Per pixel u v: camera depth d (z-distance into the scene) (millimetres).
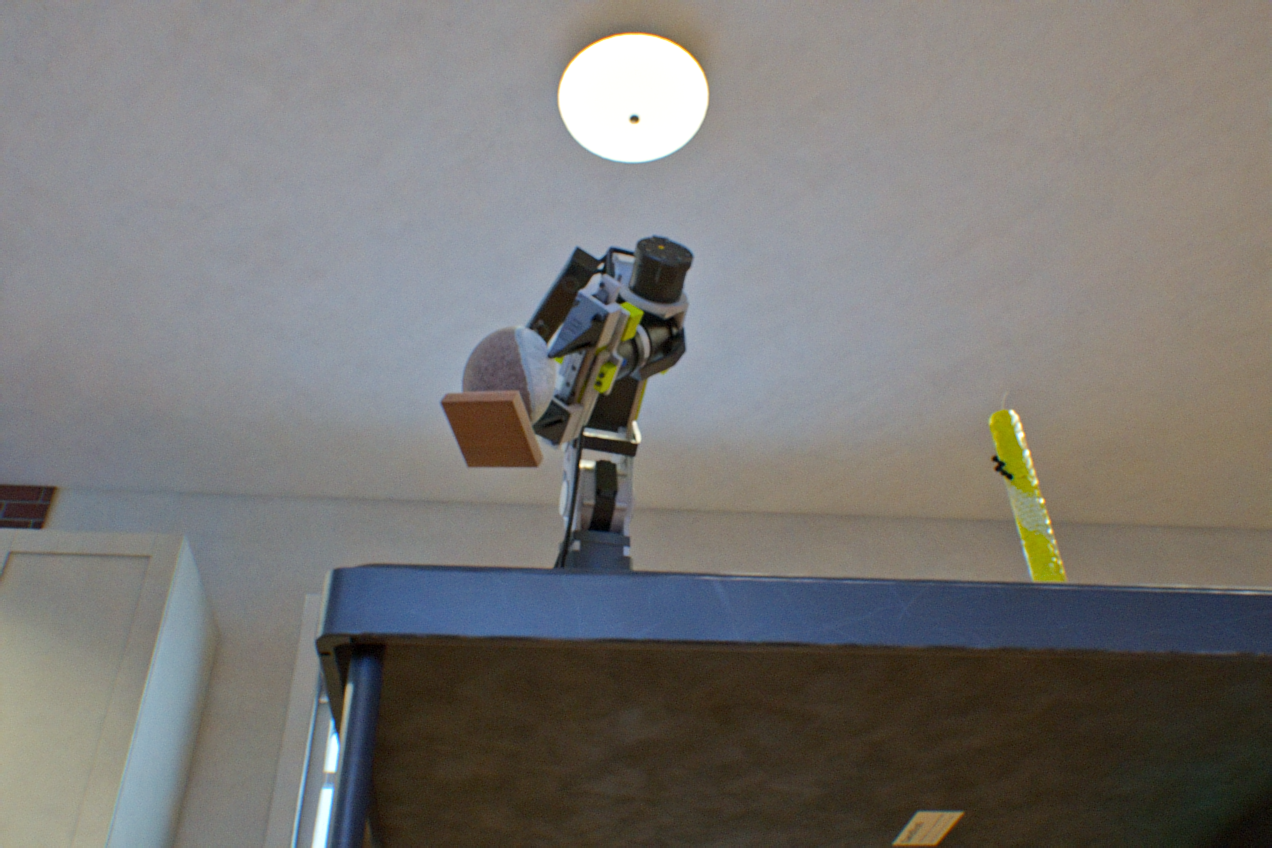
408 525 3898
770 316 3329
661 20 2584
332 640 730
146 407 3542
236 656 3537
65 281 3128
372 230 3027
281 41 2591
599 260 1202
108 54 2601
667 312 1213
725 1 2553
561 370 1189
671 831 1115
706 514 4060
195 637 3299
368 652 743
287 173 2875
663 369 1265
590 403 1193
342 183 2905
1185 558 4170
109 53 2599
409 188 2924
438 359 3421
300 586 3710
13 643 2907
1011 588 802
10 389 3456
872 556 4026
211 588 3671
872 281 3235
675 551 3950
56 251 3044
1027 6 2589
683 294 1247
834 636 763
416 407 3587
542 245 3088
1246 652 791
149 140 2784
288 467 3799
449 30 2584
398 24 2568
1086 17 2616
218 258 3083
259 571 3728
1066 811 1111
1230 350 3515
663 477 3916
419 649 818
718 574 789
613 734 940
